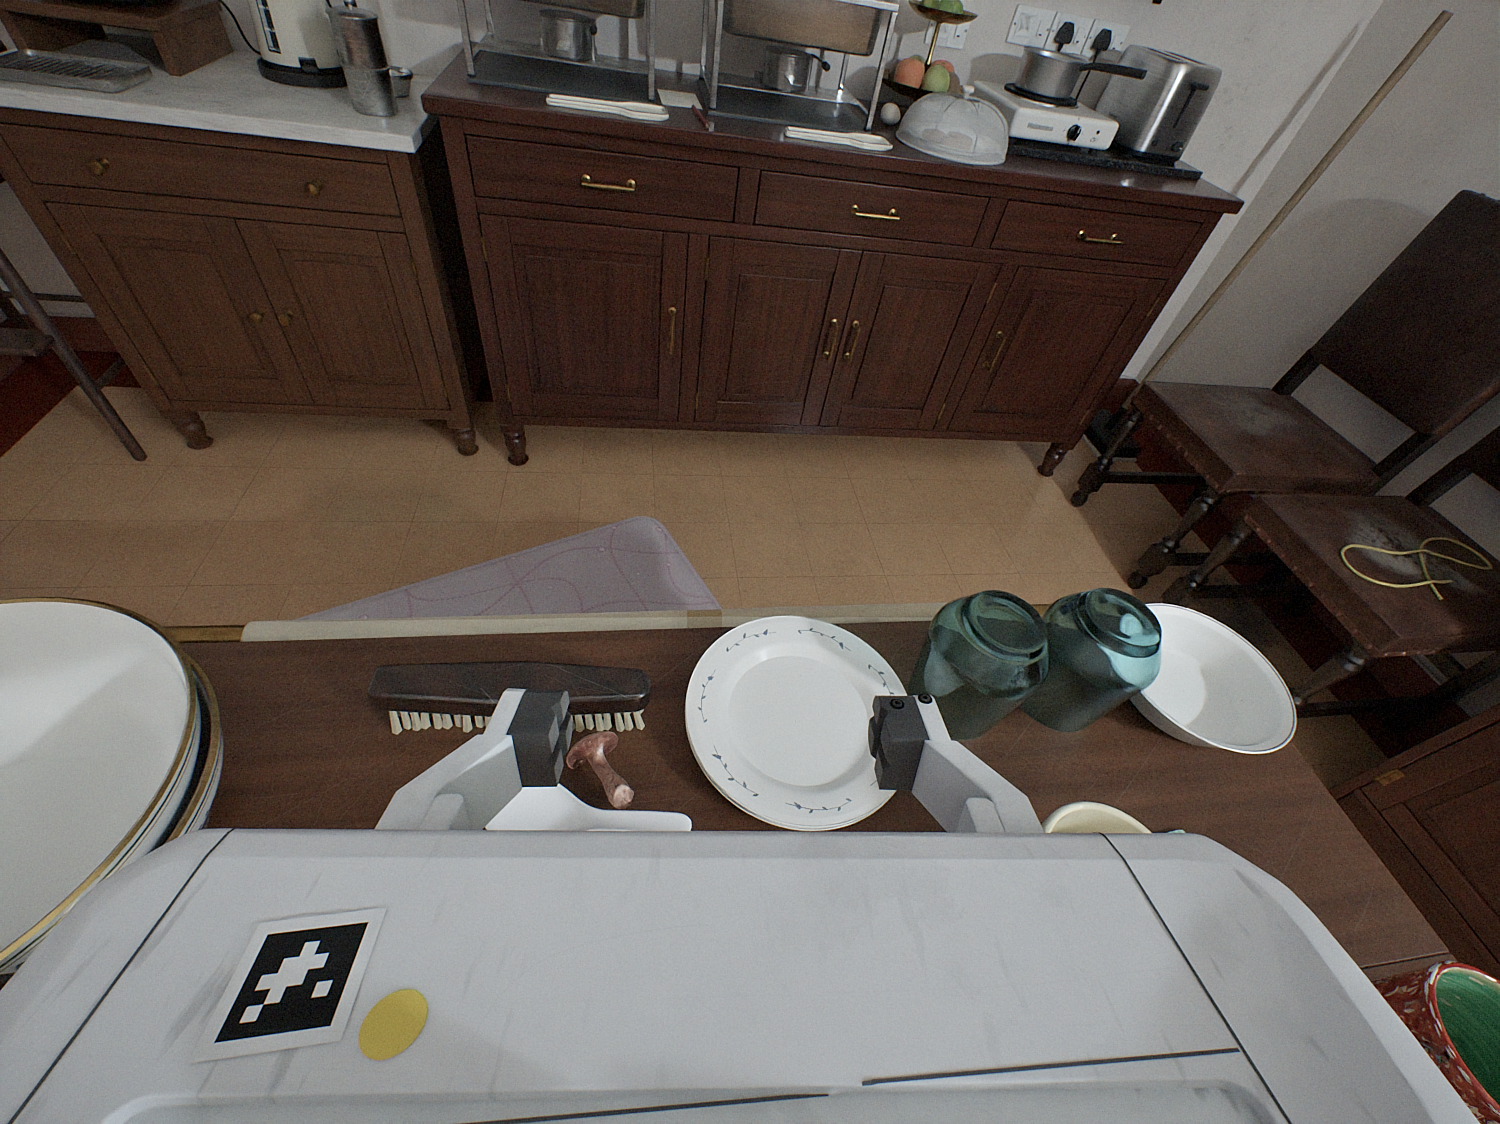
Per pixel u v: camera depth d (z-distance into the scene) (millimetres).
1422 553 1319
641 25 1491
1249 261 1862
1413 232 1608
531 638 518
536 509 1670
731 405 1715
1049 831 378
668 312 1495
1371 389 1572
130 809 360
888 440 2133
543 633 523
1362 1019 87
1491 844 1129
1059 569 1808
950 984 91
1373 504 1436
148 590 1340
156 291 1343
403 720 445
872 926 98
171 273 1322
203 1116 77
